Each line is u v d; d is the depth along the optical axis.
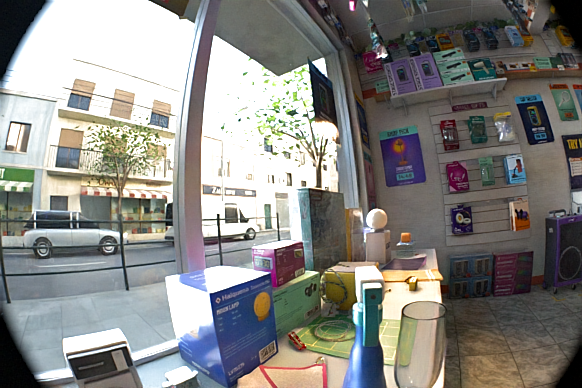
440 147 1.869
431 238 1.907
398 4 1.563
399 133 2.113
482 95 1.609
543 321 0.731
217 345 0.321
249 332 0.390
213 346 0.327
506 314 1.037
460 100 1.747
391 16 1.748
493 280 1.431
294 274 0.656
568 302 0.717
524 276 1.221
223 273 0.470
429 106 1.934
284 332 0.547
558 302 0.800
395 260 1.323
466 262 1.576
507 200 1.482
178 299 0.385
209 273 0.468
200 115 0.629
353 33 2.072
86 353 0.164
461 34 1.577
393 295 0.753
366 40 2.183
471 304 1.393
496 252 1.498
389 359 0.373
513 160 1.356
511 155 1.382
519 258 1.273
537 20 0.895
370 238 1.333
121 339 0.225
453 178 1.684
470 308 1.334
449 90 1.673
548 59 0.992
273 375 0.362
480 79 1.454
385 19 1.806
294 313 0.592
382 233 1.285
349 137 1.932
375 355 0.194
